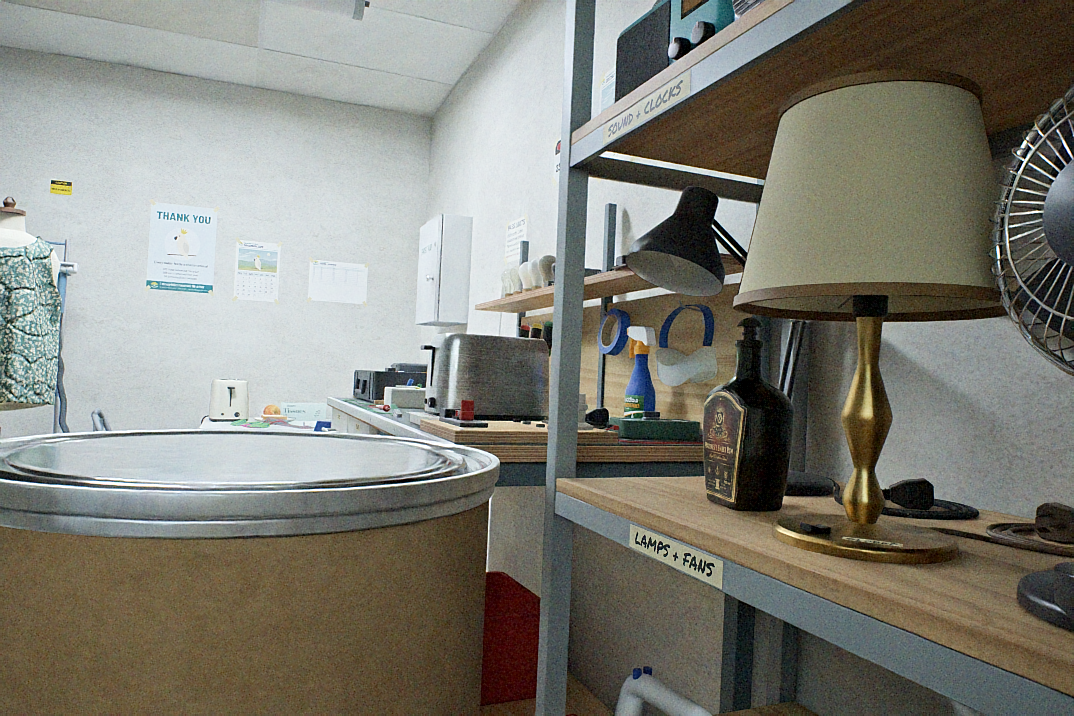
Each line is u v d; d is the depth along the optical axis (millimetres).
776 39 646
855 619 532
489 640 1755
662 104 823
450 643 709
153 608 550
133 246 3436
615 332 1826
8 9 2892
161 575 551
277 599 578
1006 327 919
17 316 2444
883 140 605
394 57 3242
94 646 546
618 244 1906
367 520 615
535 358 1630
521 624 1788
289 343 3704
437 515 675
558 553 1047
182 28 3025
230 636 564
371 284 3862
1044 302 481
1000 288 551
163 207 3484
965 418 966
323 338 3768
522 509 2443
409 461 817
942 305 757
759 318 1306
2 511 556
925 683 475
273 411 3511
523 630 1791
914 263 577
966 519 839
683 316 1547
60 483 584
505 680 1776
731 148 1035
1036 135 529
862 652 524
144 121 3453
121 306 3416
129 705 546
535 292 1921
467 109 3323
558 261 1072
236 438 976
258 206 3649
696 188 975
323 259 3769
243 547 567
